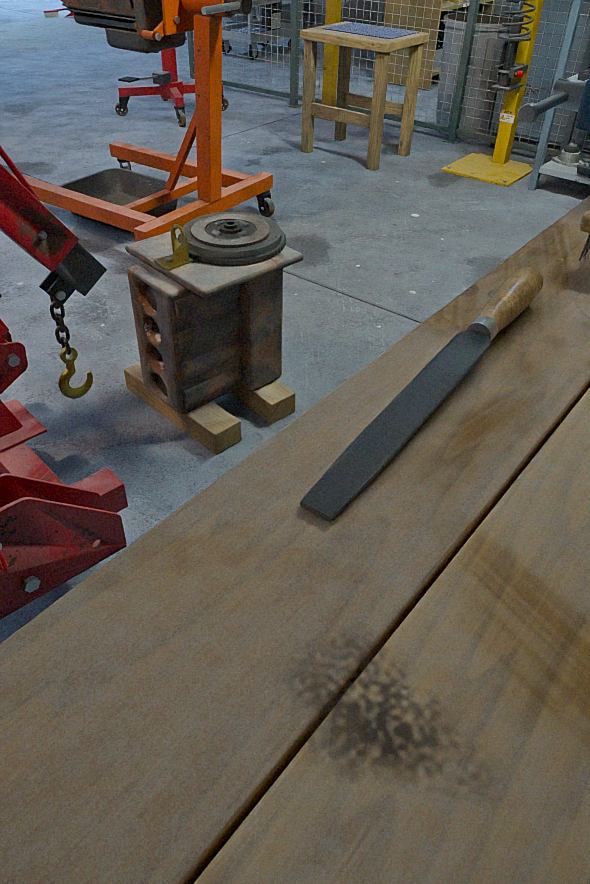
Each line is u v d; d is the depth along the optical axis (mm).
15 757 264
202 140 2563
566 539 358
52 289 1441
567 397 458
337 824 247
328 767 263
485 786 259
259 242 1671
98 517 1286
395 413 426
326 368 2117
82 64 5454
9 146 3777
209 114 2483
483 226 3024
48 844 241
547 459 407
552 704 285
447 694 288
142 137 3957
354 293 2507
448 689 290
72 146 3799
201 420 1788
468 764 265
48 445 1805
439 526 364
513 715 281
